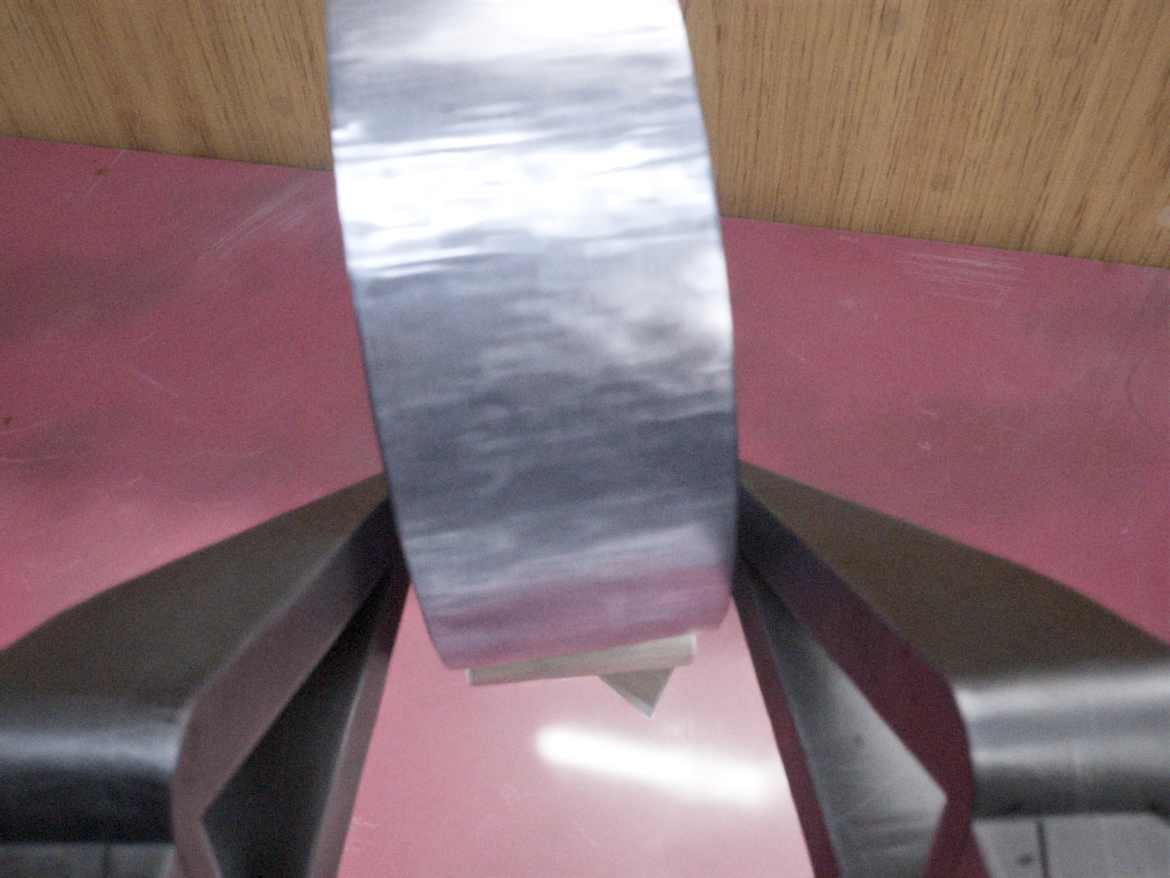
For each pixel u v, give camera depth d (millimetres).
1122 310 514
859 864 101
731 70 510
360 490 127
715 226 102
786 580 111
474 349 102
